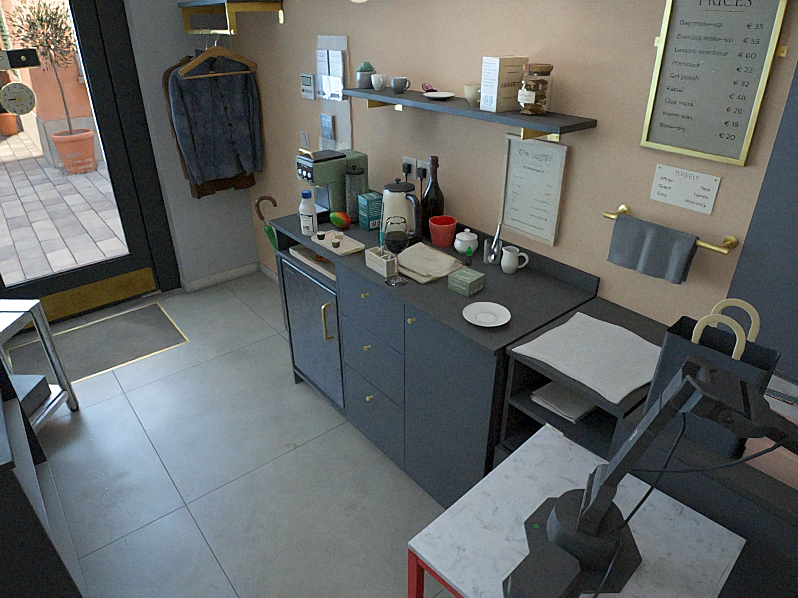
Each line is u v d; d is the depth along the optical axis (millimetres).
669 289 1473
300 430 2412
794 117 1092
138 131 3118
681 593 873
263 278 3792
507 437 1577
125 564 1800
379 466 2218
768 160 1176
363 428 2234
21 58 2601
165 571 1780
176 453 2280
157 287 3580
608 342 1416
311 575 1776
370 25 2107
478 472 1666
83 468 2194
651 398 1131
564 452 1176
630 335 1444
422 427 1849
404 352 1791
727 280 1337
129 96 3012
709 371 732
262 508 2025
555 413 1432
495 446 1581
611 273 1607
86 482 2126
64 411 2517
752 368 948
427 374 1718
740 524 1003
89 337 3101
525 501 1058
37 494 1528
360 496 2079
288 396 2627
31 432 2015
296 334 2492
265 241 3657
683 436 1102
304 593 1718
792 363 1250
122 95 2986
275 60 2784
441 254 1885
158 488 2106
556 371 1312
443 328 1573
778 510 931
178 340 3071
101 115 2968
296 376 2691
